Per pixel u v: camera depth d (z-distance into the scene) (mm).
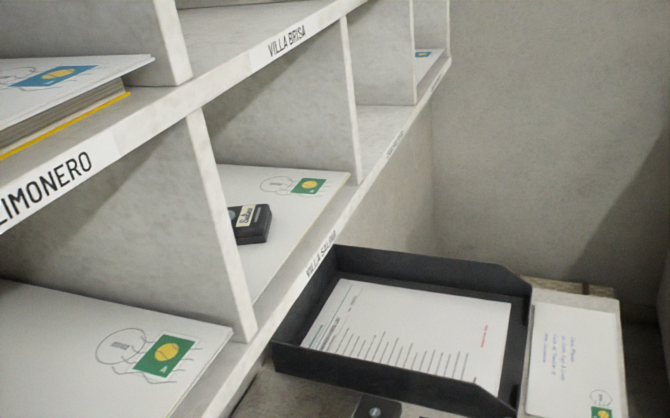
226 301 276
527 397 704
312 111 411
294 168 445
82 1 213
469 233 1942
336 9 353
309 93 404
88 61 210
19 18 231
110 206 273
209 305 283
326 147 423
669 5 1370
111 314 300
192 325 283
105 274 306
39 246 317
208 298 281
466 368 759
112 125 185
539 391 709
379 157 472
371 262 955
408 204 1578
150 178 251
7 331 299
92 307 308
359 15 544
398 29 536
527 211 1811
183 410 255
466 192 1862
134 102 206
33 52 238
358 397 710
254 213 357
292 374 791
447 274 904
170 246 271
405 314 871
